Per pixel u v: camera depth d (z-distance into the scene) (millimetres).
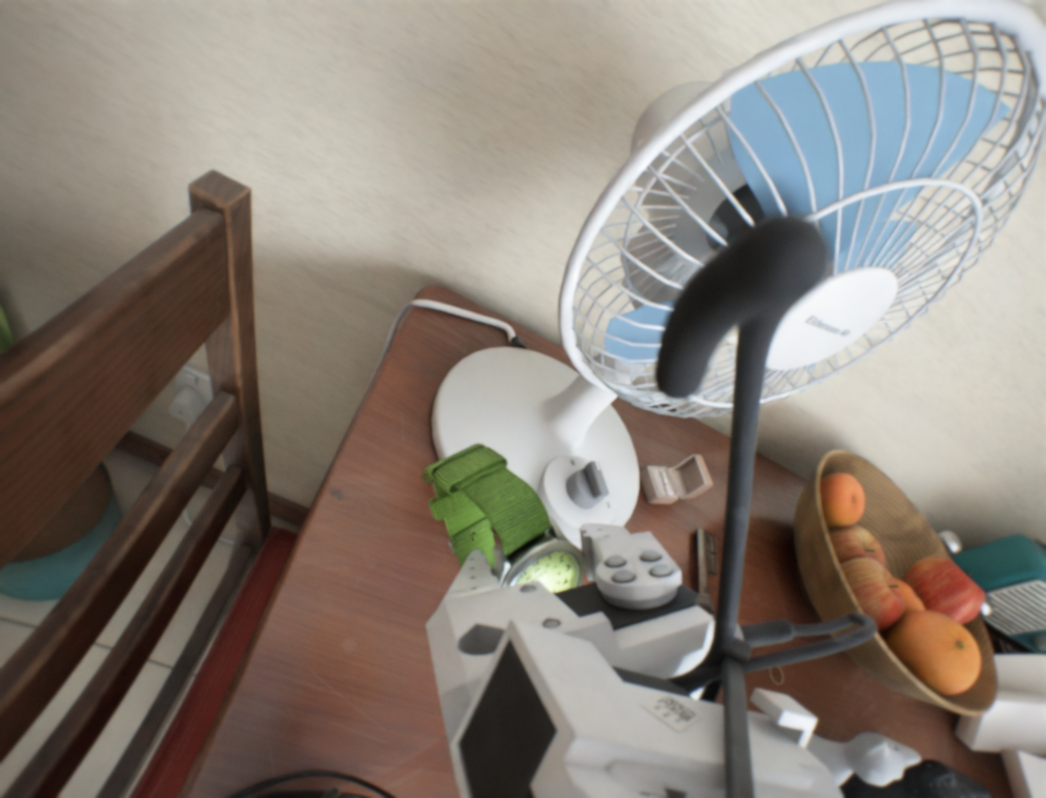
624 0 344
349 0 366
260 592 535
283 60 404
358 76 409
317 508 335
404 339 463
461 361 463
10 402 163
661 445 558
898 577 579
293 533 594
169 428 871
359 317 614
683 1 339
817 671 473
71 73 432
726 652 100
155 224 548
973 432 599
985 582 639
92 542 699
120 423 232
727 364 585
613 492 428
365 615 310
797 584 537
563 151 437
